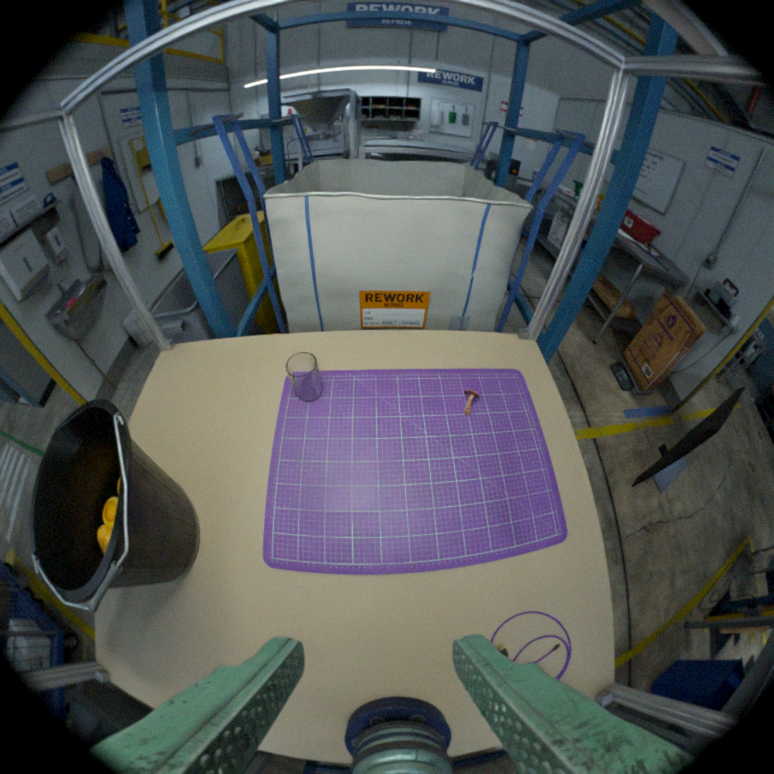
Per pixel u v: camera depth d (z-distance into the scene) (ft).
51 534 0.437
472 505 1.576
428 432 1.874
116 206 3.108
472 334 2.495
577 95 5.676
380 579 1.294
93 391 3.807
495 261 2.698
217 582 1.133
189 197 6.465
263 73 5.187
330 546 1.386
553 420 1.977
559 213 7.726
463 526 1.495
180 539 1.029
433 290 3.007
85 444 0.870
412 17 1.396
